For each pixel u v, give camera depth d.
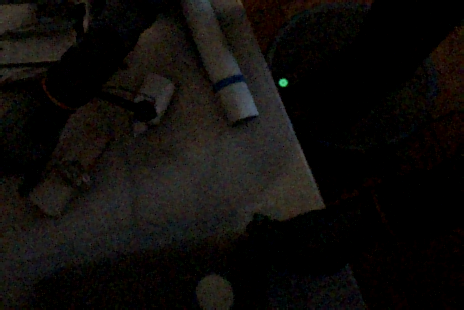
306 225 0.579
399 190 0.531
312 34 1.533
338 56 1.494
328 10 1.547
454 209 0.514
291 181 0.733
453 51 1.631
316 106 1.458
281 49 1.539
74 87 0.652
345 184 1.570
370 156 0.500
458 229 1.464
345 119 1.429
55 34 0.878
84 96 0.657
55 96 0.651
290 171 0.738
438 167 0.543
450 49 1.635
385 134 1.393
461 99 1.578
